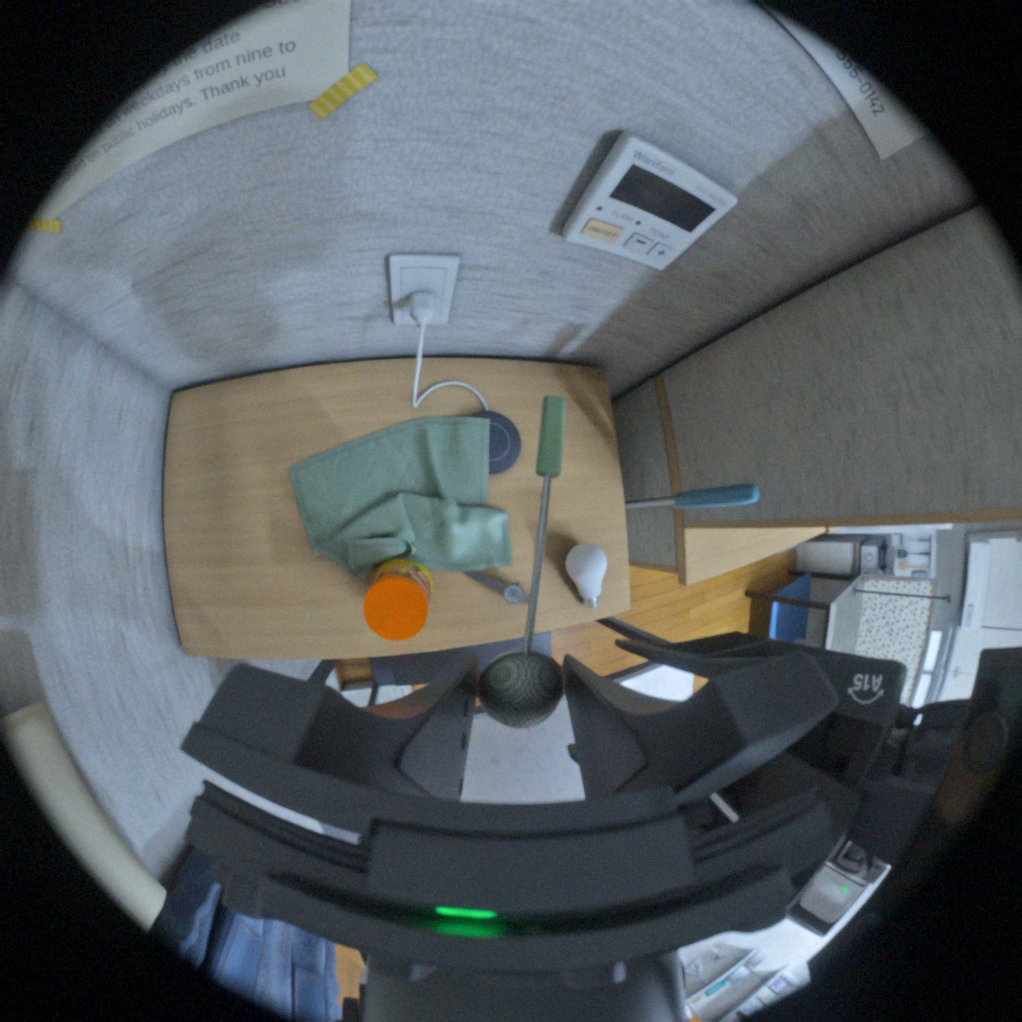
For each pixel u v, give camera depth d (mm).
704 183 130
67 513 115
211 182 76
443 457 427
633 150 115
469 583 429
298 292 240
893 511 175
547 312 361
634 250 222
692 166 121
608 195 162
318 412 380
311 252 193
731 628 1738
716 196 139
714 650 131
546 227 216
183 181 60
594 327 399
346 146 102
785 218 144
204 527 319
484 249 241
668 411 529
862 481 212
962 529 714
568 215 200
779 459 326
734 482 406
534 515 461
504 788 386
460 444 424
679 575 535
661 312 352
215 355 284
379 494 400
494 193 173
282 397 364
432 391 428
